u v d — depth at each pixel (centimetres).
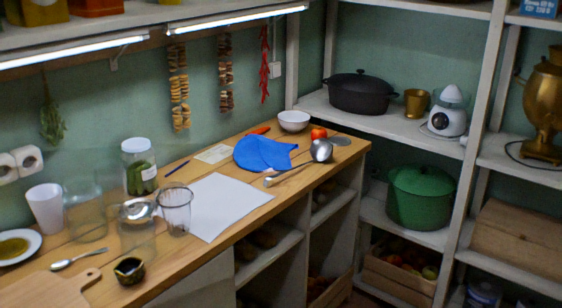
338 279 199.8
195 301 121.0
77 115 129.8
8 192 119.4
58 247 118.8
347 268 212.3
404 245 230.7
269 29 186.8
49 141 121.8
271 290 189.9
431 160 209.8
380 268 208.1
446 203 188.6
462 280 215.5
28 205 125.0
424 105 191.0
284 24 193.7
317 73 224.7
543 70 147.5
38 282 103.9
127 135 145.6
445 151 167.3
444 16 184.7
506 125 183.6
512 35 167.4
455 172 204.3
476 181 199.5
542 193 183.2
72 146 131.2
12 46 87.7
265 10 146.4
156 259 115.5
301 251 170.5
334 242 211.9
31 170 119.1
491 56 146.0
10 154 116.4
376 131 182.8
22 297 99.3
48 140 121.1
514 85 176.6
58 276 106.1
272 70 192.6
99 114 135.4
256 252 155.5
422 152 211.3
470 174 163.7
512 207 181.9
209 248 120.2
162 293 110.0
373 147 227.1
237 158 164.1
